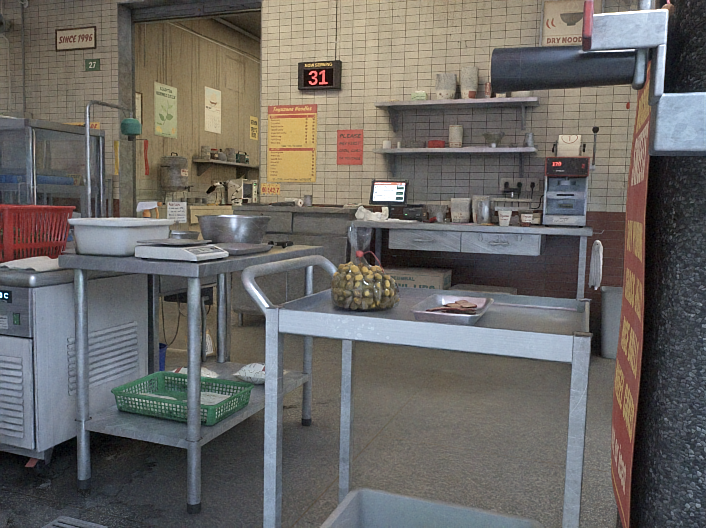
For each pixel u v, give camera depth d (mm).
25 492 1956
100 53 5427
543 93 4203
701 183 484
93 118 5510
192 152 7041
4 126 2665
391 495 1400
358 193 4715
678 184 504
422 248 3955
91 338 2174
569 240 4222
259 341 4127
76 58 5520
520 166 4202
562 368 3625
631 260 673
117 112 5416
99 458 2223
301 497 1968
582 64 436
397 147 4506
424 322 1000
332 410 2796
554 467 2242
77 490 1978
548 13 4145
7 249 2119
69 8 5502
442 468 2210
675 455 509
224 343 2715
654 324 536
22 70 5691
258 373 2384
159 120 6466
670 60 524
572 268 4230
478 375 3432
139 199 6253
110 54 5391
